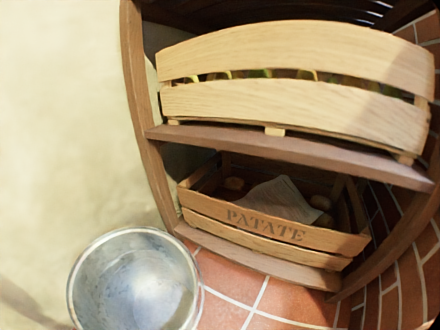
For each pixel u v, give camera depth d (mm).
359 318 132
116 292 269
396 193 216
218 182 637
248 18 355
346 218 316
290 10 261
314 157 158
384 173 108
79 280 185
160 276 387
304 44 135
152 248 330
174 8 271
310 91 160
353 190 316
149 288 363
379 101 106
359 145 170
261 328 240
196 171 477
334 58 122
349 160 135
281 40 148
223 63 208
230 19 368
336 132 172
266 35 155
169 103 309
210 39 198
